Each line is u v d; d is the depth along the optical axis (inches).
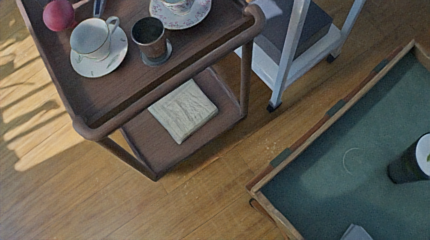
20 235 50.99
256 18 24.79
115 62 26.55
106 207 51.97
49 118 57.50
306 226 22.99
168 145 49.48
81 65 26.74
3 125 57.71
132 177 53.31
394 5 61.25
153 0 28.14
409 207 22.82
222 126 49.93
